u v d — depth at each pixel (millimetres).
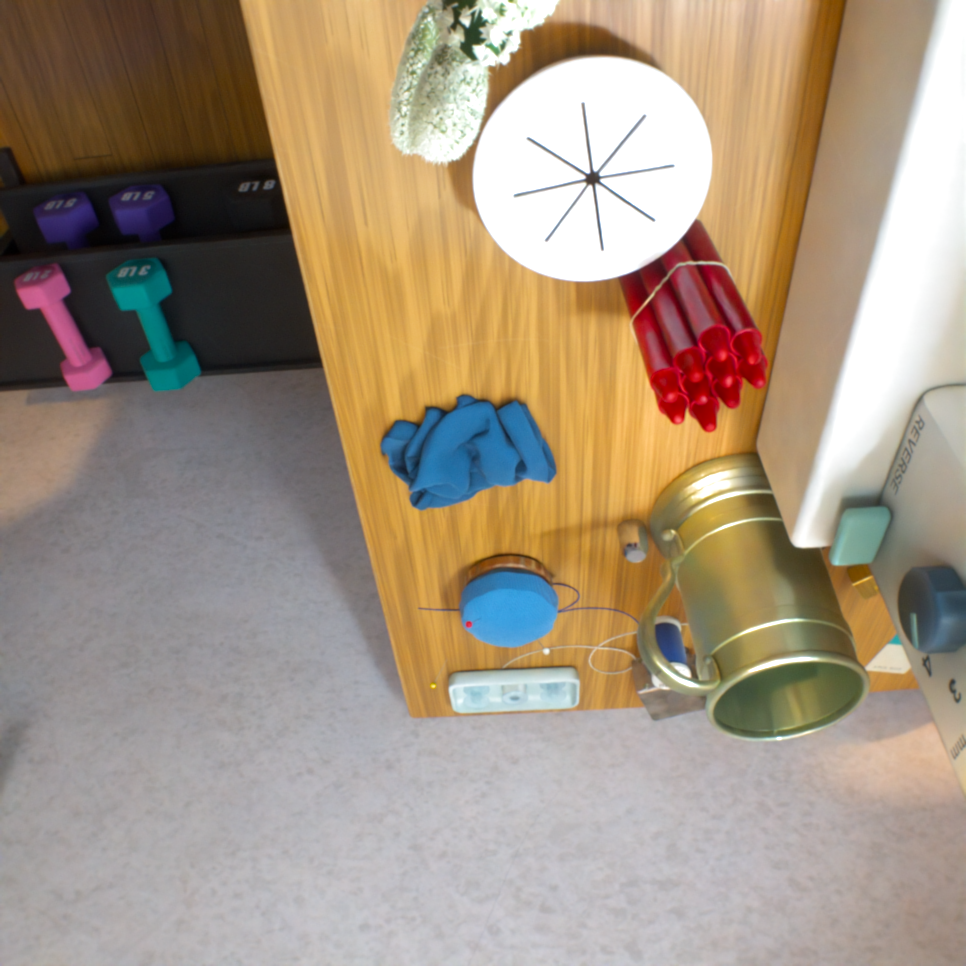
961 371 331
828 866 598
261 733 714
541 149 317
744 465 471
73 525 914
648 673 616
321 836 644
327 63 325
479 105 156
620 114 306
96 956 585
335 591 822
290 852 636
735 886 594
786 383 405
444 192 365
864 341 321
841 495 383
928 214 281
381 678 747
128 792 679
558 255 349
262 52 321
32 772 697
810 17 312
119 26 980
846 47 304
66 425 1045
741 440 472
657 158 319
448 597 573
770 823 625
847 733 674
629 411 456
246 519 902
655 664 405
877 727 675
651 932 575
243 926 596
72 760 704
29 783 689
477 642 612
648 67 296
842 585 569
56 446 1016
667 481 495
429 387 444
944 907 568
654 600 433
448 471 460
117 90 1036
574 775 668
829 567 555
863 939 559
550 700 657
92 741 716
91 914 607
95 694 752
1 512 937
